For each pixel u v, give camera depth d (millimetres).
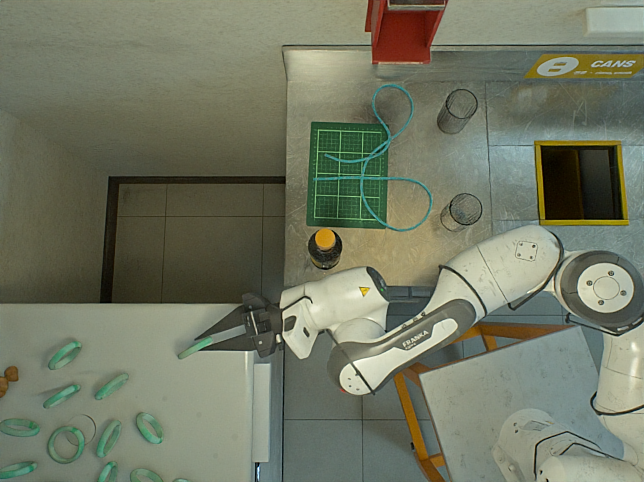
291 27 920
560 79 1090
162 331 1020
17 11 872
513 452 984
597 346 1893
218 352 1014
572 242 1046
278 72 1091
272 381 1427
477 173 1069
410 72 1059
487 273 757
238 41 968
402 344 755
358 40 964
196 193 1989
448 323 747
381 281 839
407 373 1269
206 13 878
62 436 990
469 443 1058
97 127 1412
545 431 943
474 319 755
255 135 1475
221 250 1954
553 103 1093
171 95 1206
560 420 1065
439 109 1091
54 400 931
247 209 1979
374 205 1056
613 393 707
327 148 1075
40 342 1018
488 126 1085
